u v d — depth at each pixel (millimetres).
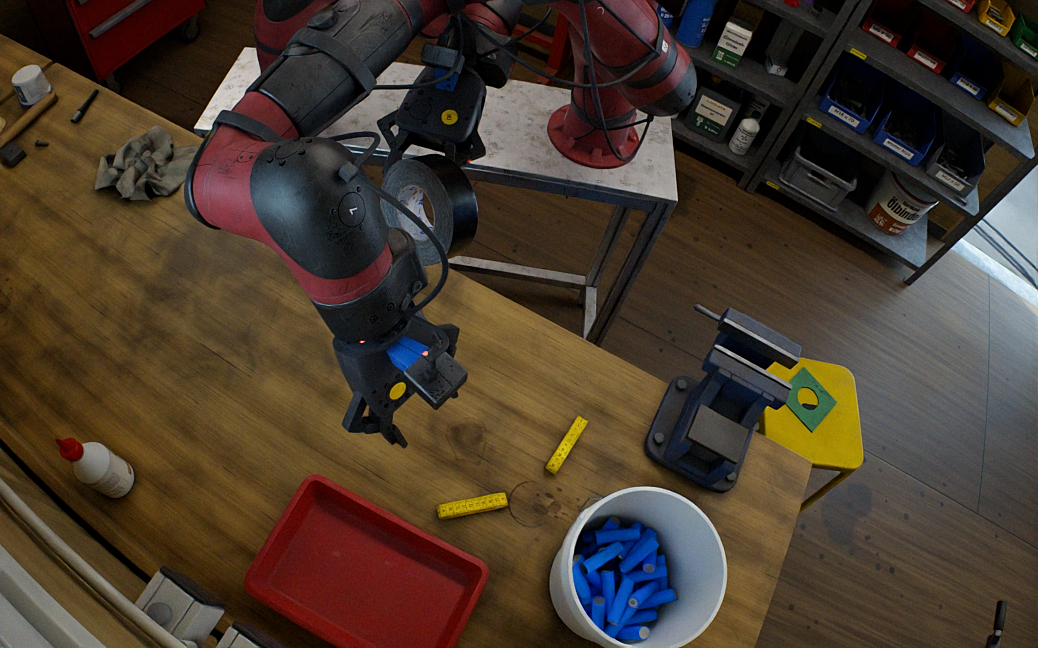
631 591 778
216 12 2744
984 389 2259
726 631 837
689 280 2281
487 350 1018
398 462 901
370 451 902
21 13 2108
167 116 2335
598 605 758
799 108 2144
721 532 916
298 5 974
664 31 775
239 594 765
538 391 994
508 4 757
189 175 478
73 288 950
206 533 798
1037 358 2413
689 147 2670
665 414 986
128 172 1046
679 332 2155
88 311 934
